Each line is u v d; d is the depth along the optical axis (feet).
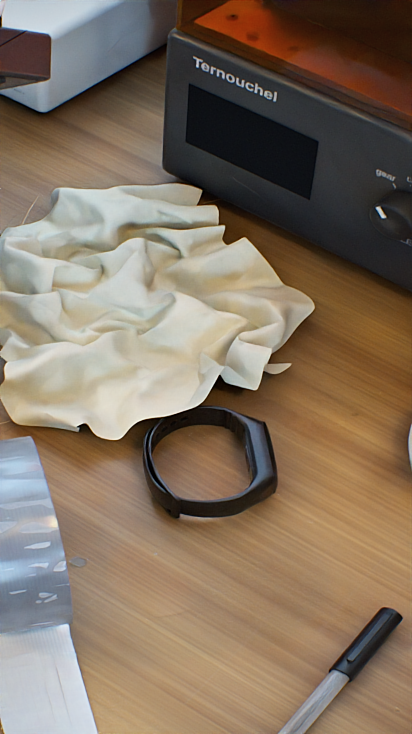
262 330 2.560
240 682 2.228
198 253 2.766
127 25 3.017
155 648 2.261
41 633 2.260
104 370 2.585
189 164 2.838
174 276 2.739
